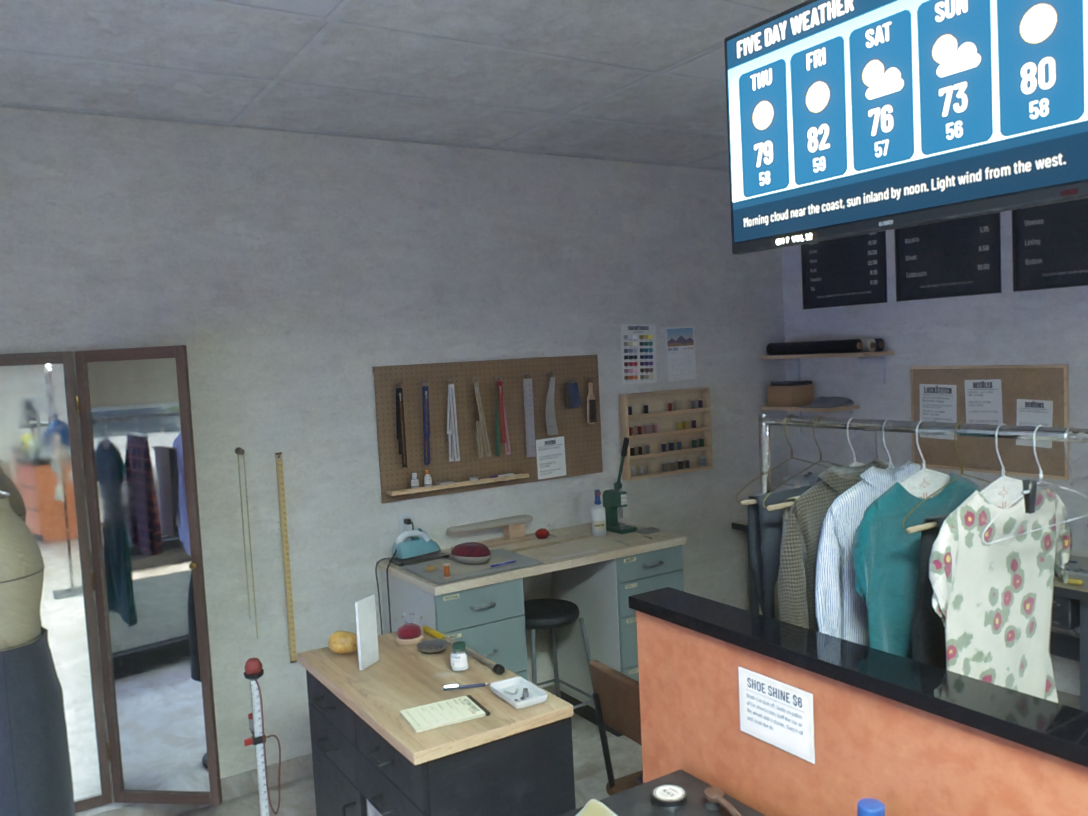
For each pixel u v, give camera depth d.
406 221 4.079
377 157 3.995
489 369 4.308
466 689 2.505
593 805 1.876
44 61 2.782
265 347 3.754
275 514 3.797
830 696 1.687
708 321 5.091
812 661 1.698
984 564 1.759
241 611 3.732
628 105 3.652
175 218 3.547
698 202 5.024
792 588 2.006
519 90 3.365
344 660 2.799
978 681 1.537
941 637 1.893
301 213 3.818
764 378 5.346
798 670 1.750
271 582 3.797
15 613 2.566
